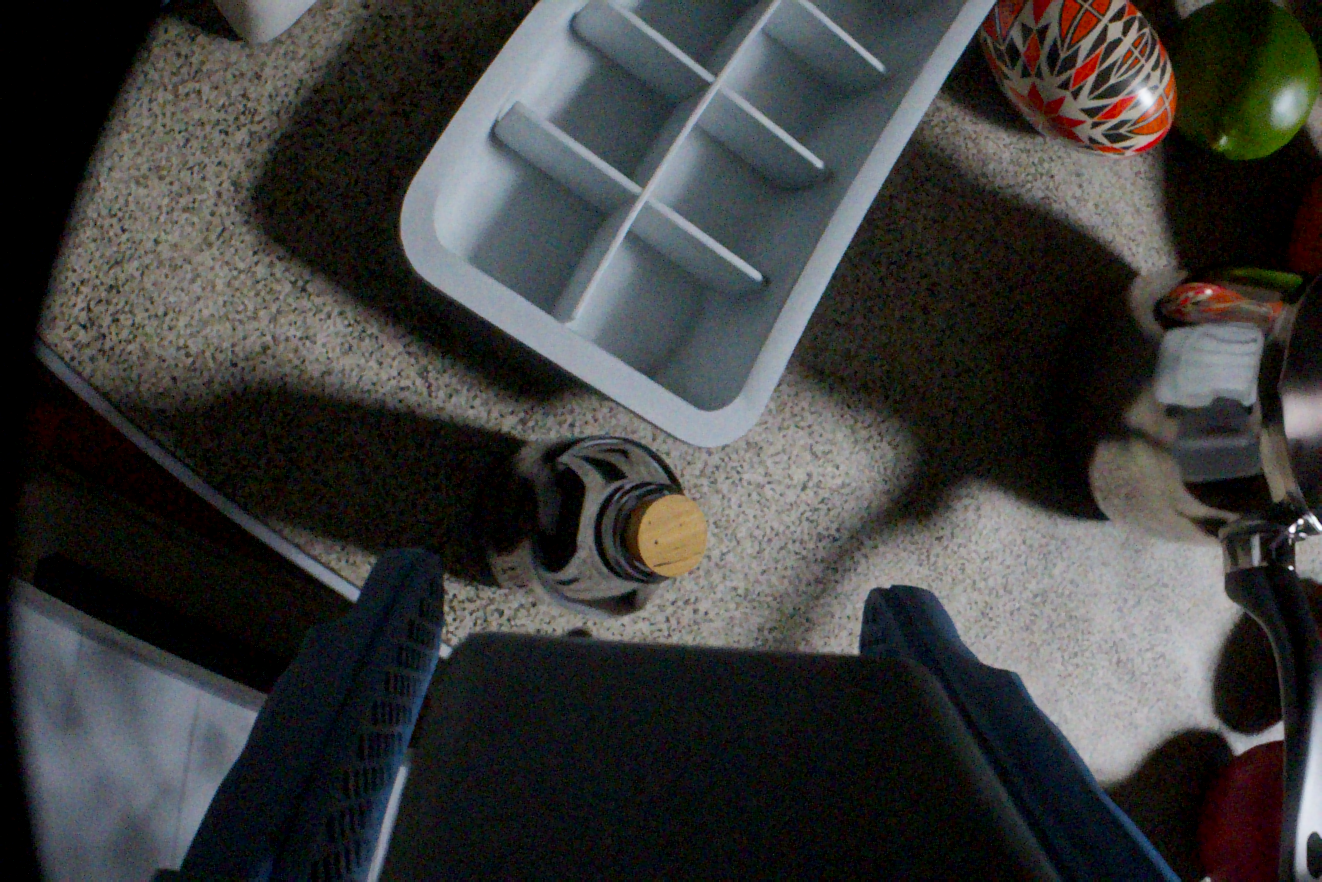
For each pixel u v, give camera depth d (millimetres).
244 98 160
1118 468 373
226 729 201
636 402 242
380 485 215
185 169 150
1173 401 352
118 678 169
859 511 338
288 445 191
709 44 268
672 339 277
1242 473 352
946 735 58
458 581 235
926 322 350
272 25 151
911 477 352
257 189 171
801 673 61
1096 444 374
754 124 265
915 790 52
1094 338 374
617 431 270
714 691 55
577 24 229
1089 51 325
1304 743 346
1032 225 380
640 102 255
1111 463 374
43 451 469
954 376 362
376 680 100
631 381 240
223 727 200
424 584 127
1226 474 354
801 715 56
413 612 120
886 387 341
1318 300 406
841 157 292
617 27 229
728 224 285
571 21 228
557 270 245
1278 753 469
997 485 381
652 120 259
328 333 197
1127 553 435
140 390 152
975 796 53
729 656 60
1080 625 419
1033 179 378
